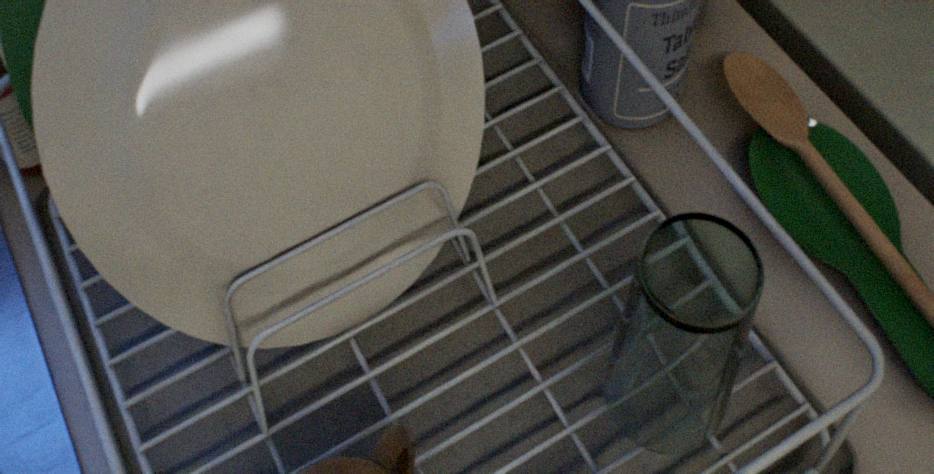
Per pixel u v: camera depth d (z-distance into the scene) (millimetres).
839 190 648
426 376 614
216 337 572
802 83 736
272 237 552
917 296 611
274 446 566
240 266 551
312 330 593
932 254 655
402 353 590
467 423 597
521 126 718
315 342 629
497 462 583
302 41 536
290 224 555
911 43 751
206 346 630
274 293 570
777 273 650
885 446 586
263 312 574
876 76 735
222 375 618
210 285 556
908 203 677
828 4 776
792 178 680
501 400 604
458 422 597
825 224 661
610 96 697
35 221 539
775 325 630
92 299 651
